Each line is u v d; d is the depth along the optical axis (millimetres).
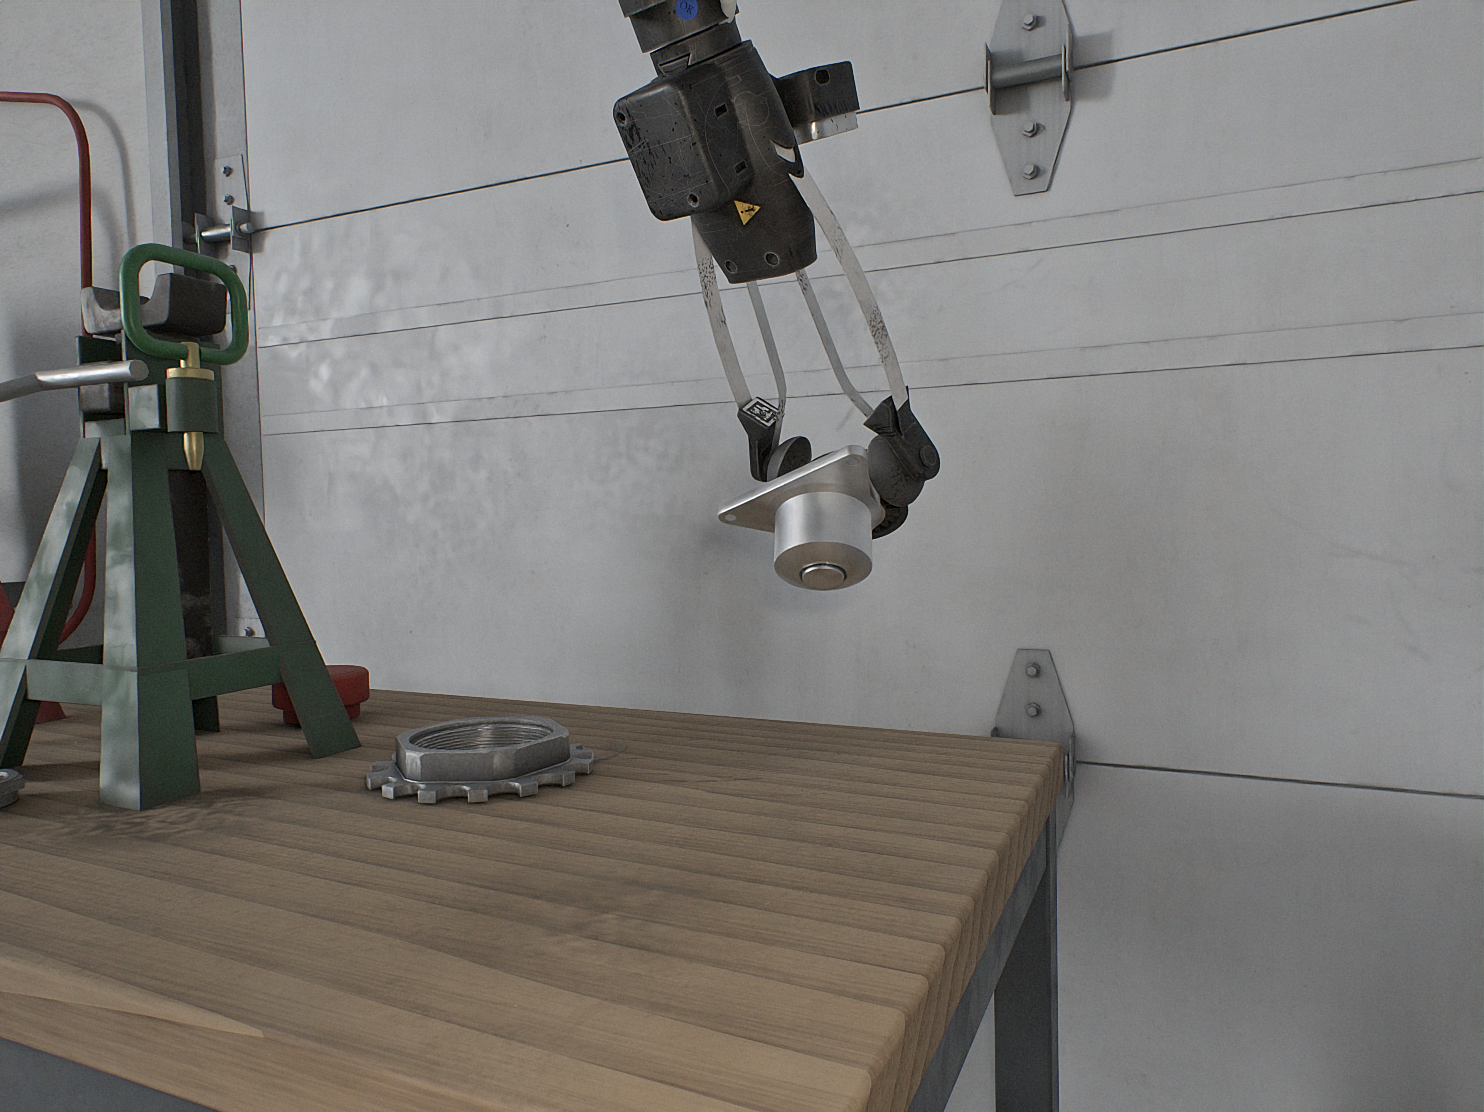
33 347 1402
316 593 1117
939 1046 357
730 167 423
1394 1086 695
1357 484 686
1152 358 736
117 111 1302
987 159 780
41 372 603
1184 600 736
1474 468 658
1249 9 700
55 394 1386
